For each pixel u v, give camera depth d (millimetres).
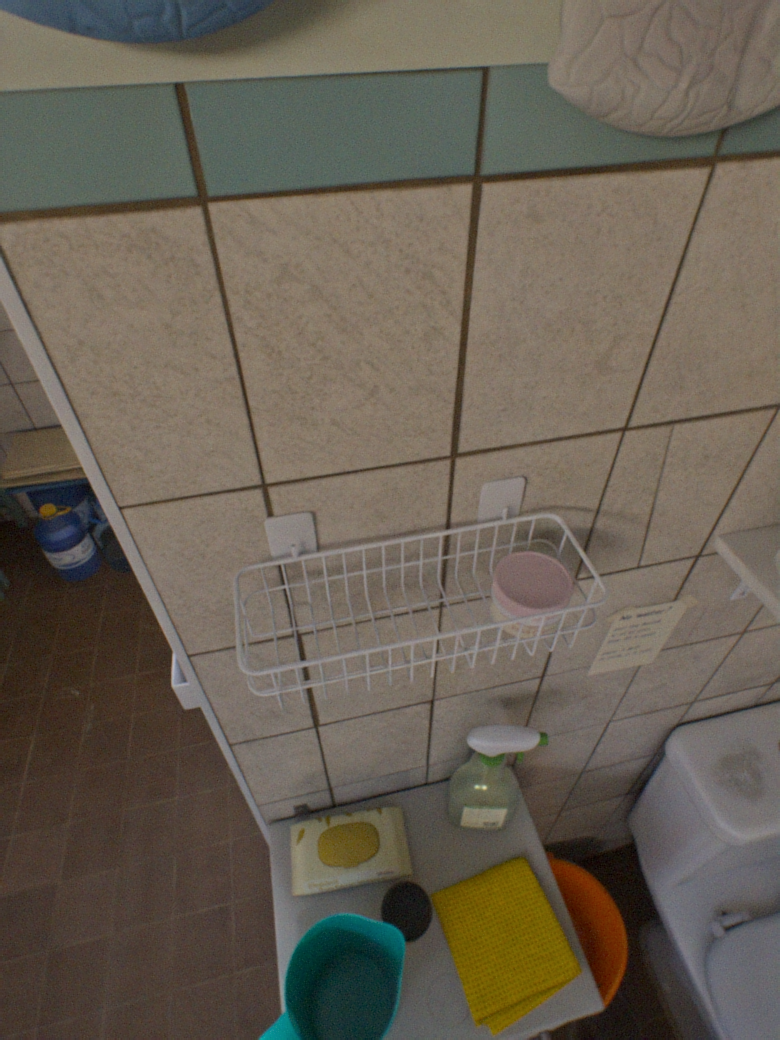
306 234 336
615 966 1239
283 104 292
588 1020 1335
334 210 331
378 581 569
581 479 534
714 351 465
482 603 635
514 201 349
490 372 430
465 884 834
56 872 1575
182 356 369
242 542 492
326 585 529
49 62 263
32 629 2160
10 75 263
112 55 266
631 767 1141
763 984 1029
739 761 967
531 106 317
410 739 829
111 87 273
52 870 1578
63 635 2138
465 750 900
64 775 1765
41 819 1674
